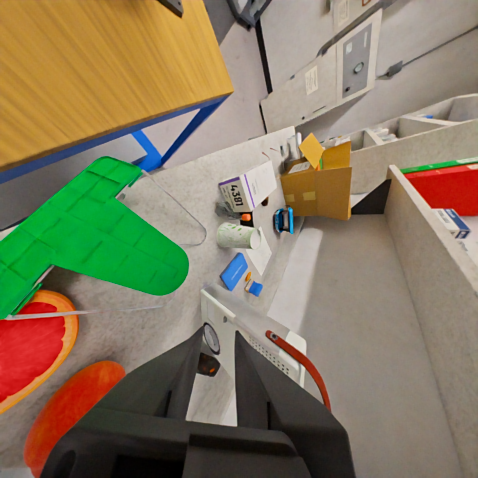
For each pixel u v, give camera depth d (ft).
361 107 5.779
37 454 0.339
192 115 3.917
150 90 0.755
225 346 0.803
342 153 2.317
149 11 0.722
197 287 0.995
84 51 0.551
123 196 0.630
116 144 2.072
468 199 1.360
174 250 0.358
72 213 0.408
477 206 1.352
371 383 0.870
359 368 0.944
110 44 0.612
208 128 4.400
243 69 5.669
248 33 5.816
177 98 0.880
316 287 1.561
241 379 0.217
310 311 1.381
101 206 0.419
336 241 1.997
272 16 5.665
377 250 1.619
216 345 0.877
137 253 0.347
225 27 2.607
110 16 0.603
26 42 0.444
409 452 0.648
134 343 0.691
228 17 2.474
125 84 0.667
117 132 0.713
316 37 5.339
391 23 4.256
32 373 0.352
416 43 4.212
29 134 0.464
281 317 1.447
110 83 0.623
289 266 1.975
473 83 4.043
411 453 0.644
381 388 0.838
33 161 0.510
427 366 0.832
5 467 0.406
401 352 0.923
